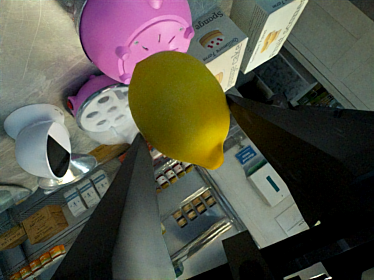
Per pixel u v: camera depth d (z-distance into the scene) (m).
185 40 0.269
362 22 1.719
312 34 2.165
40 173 0.364
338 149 0.063
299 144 0.075
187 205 1.663
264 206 1.971
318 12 1.983
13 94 0.341
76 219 2.009
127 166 0.099
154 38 0.234
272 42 0.517
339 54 2.038
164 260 0.100
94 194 1.761
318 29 2.079
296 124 0.079
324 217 0.083
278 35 0.504
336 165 0.062
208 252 1.882
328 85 2.398
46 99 0.388
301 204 0.100
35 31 0.284
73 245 0.071
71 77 0.381
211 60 0.418
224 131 0.117
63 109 0.435
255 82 3.946
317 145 0.067
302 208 0.101
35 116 0.377
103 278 0.059
